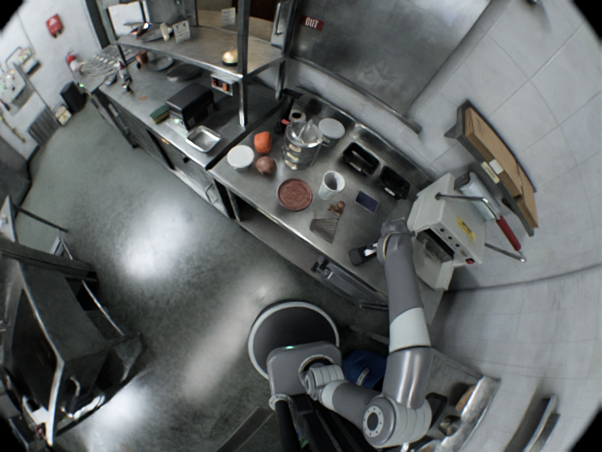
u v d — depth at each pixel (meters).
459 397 0.602
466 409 0.566
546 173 0.357
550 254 0.500
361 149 0.847
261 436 1.037
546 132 0.274
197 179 1.209
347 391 0.351
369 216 0.795
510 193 0.399
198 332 1.252
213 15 0.755
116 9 0.563
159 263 1.339
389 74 0.545
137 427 0.777
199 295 1.339
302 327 1.169
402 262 0.405
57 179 1.239
